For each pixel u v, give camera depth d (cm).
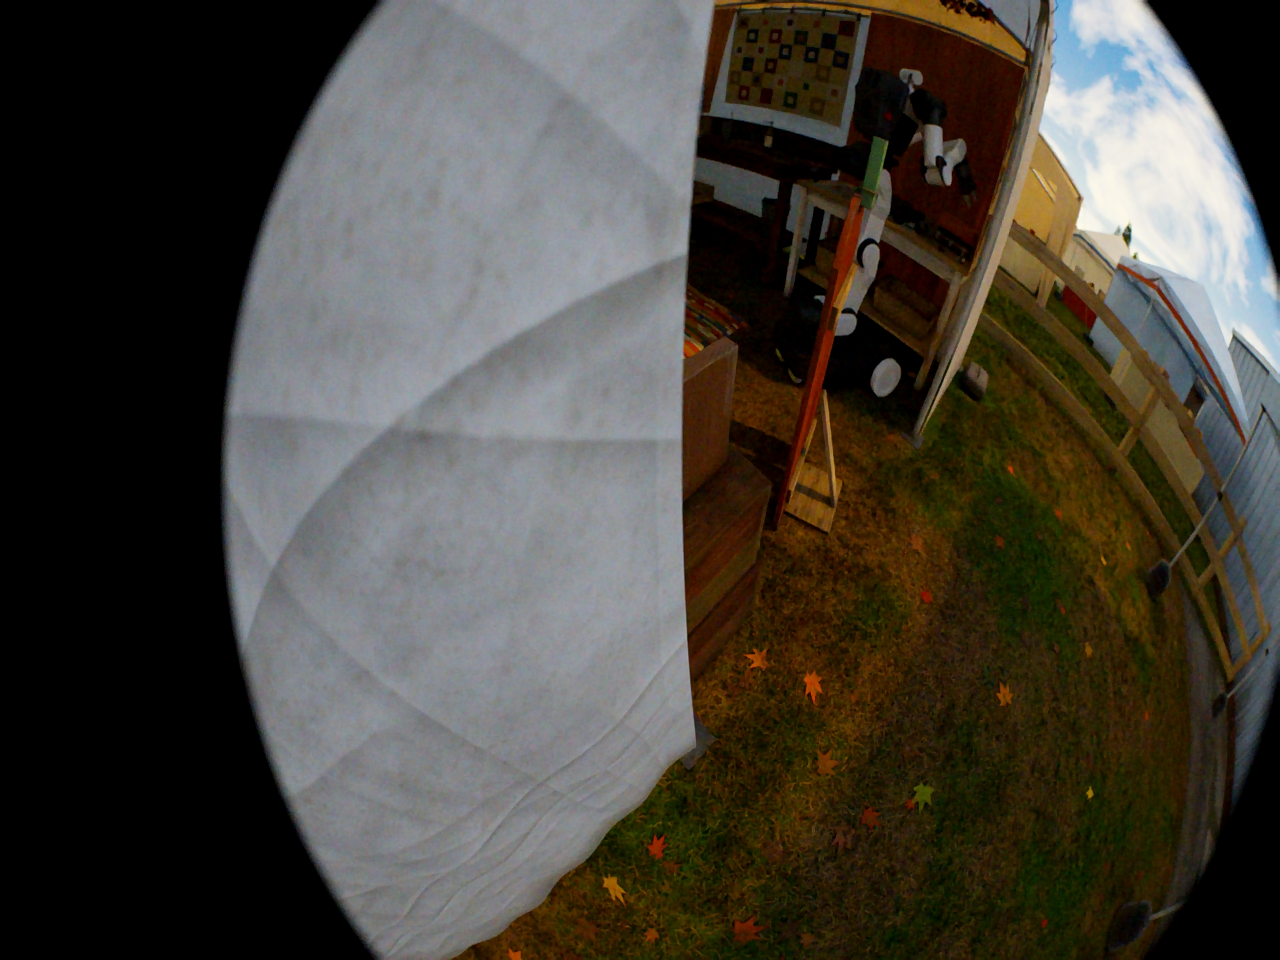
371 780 6.9
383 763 8.1
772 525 140.0
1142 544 188.0
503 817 22.7
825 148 230.9
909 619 127.9
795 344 183.7
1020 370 287.0
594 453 14.7
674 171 11.0
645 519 20.9
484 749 16.9
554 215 8.1
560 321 10.3
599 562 18.4
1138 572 164.9
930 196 202.5
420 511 8.2
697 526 69.7
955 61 134.0
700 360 58.1
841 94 202.0
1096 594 147.5
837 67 189.8
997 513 168.3
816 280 236.6
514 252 7.6
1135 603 147.6
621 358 13.7
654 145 9.6
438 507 8.9
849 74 188.4
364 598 6.7
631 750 42.3
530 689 17.9
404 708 9.7
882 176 134.9
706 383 59.8
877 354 193.8
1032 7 50.7
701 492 74.3
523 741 20.4
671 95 8.8
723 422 70.8
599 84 6.6
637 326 13.6
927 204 206.9
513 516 12.0
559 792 32.1
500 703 16.2
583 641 20.3
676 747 74.3
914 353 245.1
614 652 24.7
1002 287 264.1
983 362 271.4
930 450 184.4
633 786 57.7
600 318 11.7
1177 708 94.0
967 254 172.9
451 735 13.5
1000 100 129.5
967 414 215.7
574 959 44.8
